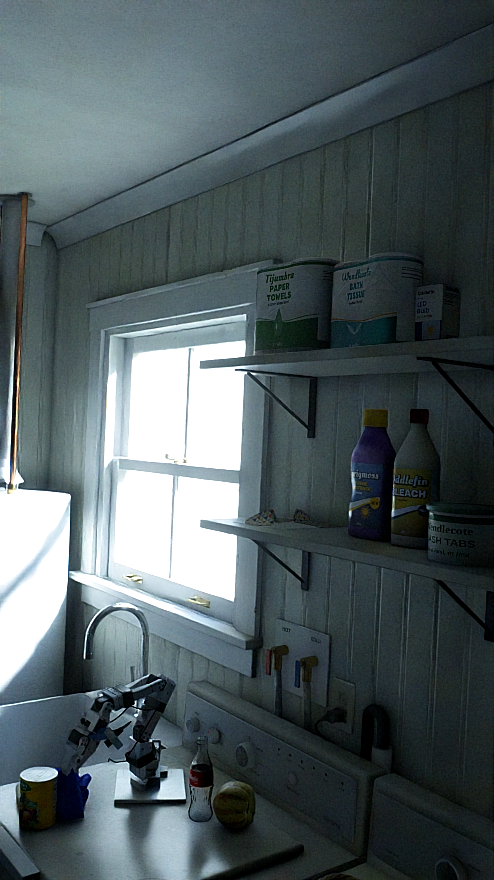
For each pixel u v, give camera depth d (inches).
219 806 64.06
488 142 60.88
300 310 68.57
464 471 61.85
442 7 56.04
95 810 66.95
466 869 54.49
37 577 103.89
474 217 61.77
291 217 79.84
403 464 59.49
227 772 77.55
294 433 78.45
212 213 91.35
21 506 102.06
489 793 58.96
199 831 64.20
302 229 78.41
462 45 60.48
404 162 67.81
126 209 106.68
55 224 121.76
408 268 60.90
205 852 60.97
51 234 125.40
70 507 119.86
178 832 63.88
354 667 70.79
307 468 76.73
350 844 63.78
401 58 64.03
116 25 60.64
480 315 61.07
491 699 59.15
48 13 59.16
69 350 121.91
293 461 78.44
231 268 87.96
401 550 58.02
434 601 63.81
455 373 62.84
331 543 60.28
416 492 58.71
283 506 79.47
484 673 59.73
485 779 59.30
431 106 65.56
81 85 71.75
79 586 116.56
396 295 60.82
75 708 103.01
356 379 71.74
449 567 51.03
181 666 93.69
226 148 85.49
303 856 62.75
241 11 57.88
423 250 65.85
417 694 64.88
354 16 57.87
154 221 102.08
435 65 63.32
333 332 65.86
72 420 120.23
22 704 98.81
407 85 66.29
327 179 75.66
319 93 71.44
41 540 104.18
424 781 63.97
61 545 107.87
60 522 107.34
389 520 62.55
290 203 80.03
